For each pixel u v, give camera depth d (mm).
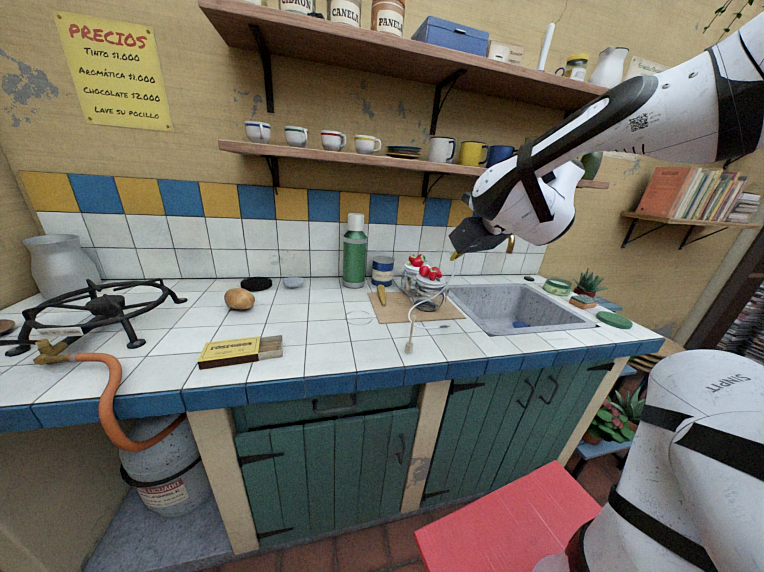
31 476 653
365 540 982
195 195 833
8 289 699
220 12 548
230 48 716
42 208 753
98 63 664
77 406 448
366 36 617
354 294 933
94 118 706
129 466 784
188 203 838
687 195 1113
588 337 792
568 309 963
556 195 418
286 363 578
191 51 699
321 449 730
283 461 713
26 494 640
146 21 656
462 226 601
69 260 724
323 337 680
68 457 754
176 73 710
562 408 958
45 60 640
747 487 149
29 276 752
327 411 640
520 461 1054
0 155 683
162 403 486
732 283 1667
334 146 751
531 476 485
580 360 758
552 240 442
